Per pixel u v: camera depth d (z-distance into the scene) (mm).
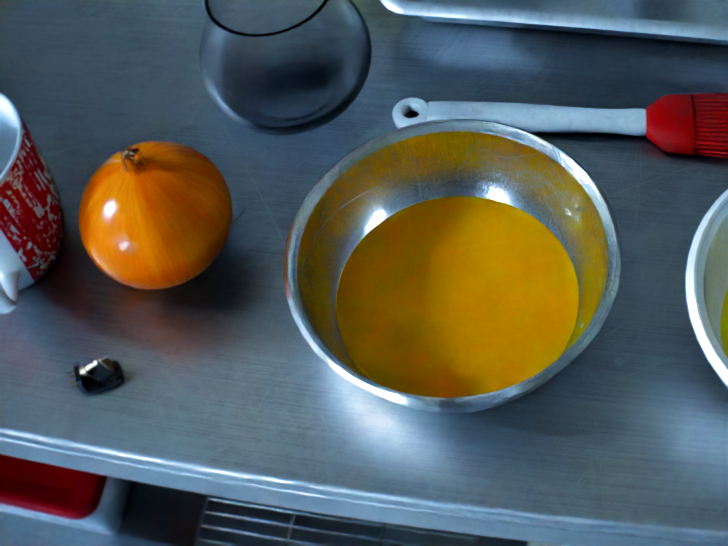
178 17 733
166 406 572
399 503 540
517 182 606
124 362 588
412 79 689
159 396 575
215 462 552
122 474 582
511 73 687
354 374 515
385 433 557
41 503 1072
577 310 573
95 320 604
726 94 656
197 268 579
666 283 597
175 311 605
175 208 562
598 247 565
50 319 606
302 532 1195
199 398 574
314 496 553
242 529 1200
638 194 631
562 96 674
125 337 597
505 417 558
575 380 568
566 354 515
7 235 569
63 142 678
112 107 692
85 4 747
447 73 690
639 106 666
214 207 577
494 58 695
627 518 523
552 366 512
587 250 578
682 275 599
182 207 564
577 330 562
